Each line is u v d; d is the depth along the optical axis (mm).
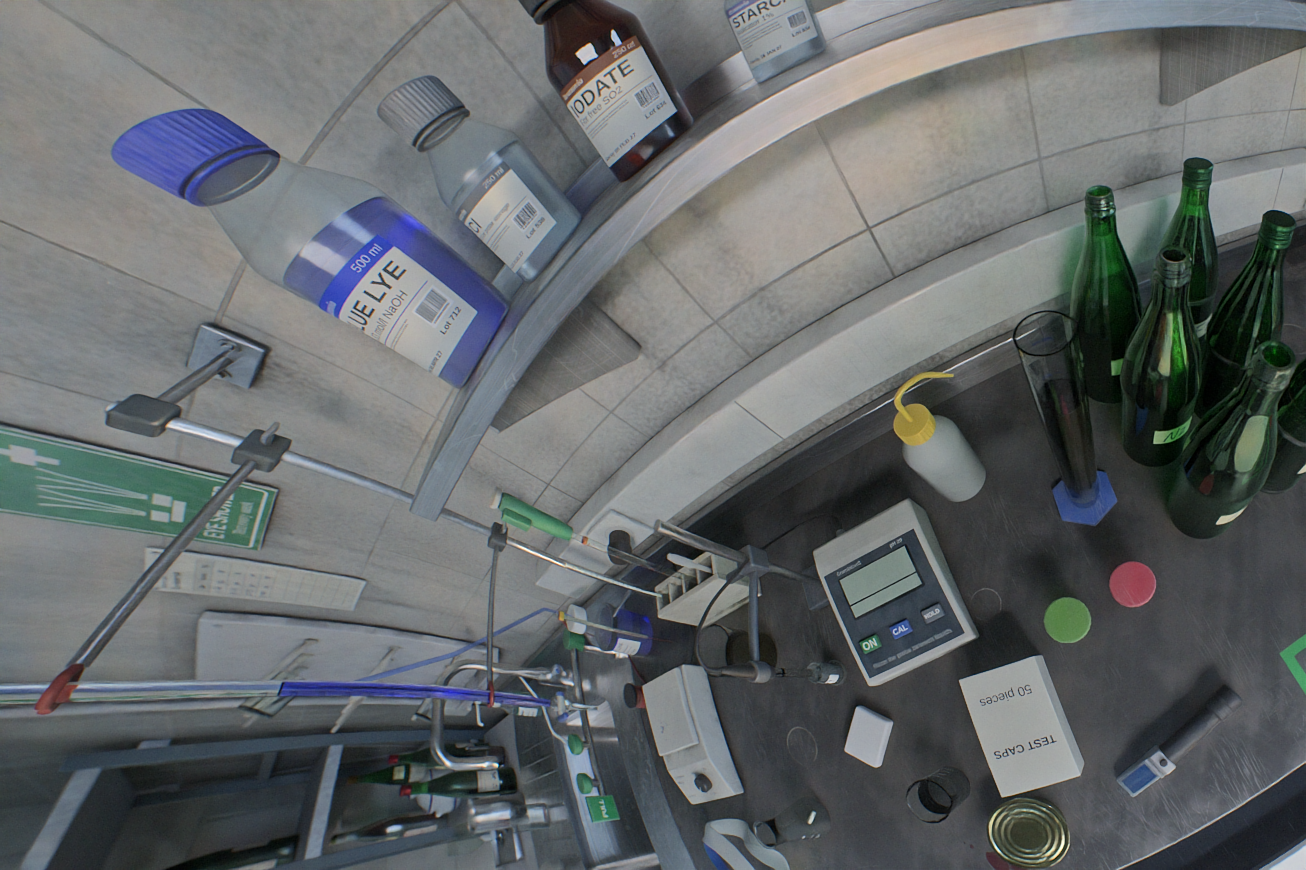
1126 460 572
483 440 163
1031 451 586
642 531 398
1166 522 532
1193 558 510
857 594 461
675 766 337
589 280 97
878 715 433
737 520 564
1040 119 363
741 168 245
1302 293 691
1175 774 401
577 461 303
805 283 379
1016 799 374
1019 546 530
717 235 277
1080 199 476
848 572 467
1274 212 321
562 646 428
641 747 381
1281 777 387
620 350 255
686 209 236
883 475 585
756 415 414
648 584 520
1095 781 403
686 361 348
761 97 103
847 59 106
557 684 365
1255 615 474
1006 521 545
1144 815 382
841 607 455
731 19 90
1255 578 493
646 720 407
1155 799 390
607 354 234
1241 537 517
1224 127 462
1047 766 374
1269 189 532
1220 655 458
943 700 450
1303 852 463
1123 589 443
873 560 473
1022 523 543
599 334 224
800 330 419
